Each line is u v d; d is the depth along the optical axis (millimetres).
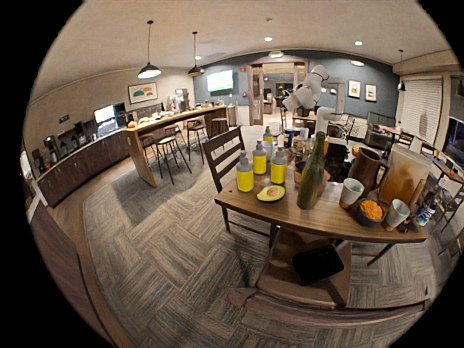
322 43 2253
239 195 478
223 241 998
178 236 1001
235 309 495
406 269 326
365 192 378
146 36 1273
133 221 1052
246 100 4397
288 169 628
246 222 1186
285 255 488
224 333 326
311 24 1500
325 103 3342
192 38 2032
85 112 1481
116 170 2108
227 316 444
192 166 2202
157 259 749
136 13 562
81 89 1129
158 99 3722
